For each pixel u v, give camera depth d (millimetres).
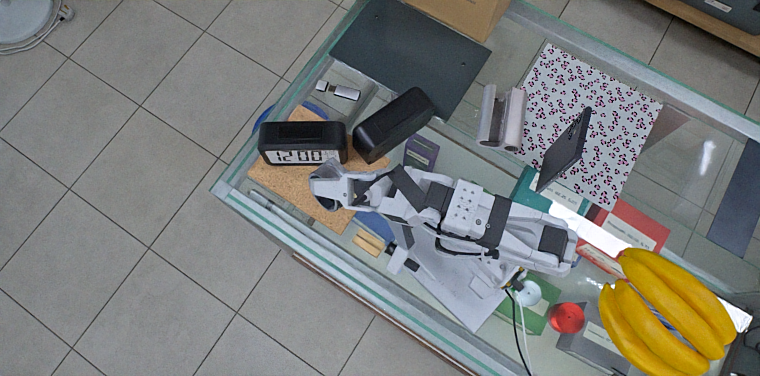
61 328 1565
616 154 772
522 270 625
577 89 808
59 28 1924
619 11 1945
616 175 761
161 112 1807
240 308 1587
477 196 507
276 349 1547
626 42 1900
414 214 517
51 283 1610
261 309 1585
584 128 608
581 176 760
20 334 1559
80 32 1917
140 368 1528
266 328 1567
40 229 1667
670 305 620
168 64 1871
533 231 543
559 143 695
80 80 1850
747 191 752
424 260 703
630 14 1940
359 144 710
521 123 758
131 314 1579
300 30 1917
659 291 630
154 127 1788
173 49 1892
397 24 839
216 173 1732
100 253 1642
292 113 790
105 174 1730
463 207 503
